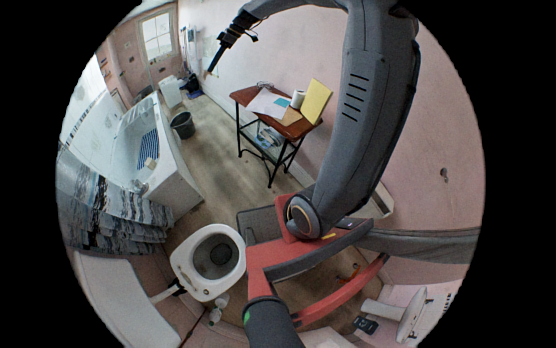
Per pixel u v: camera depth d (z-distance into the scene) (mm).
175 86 1309
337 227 366
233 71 968
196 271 518
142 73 1097
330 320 674
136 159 891
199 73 1521
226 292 743
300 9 216
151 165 869
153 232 490
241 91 672
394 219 575
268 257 281
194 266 554
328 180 170
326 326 635
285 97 709
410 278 451
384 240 226
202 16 447
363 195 146
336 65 400
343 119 116
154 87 1719
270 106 621
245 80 956
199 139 1329
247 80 939
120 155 582
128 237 282
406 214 471
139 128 1001
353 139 115
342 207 180
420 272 332
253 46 612
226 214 1042
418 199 364
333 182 163
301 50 455
